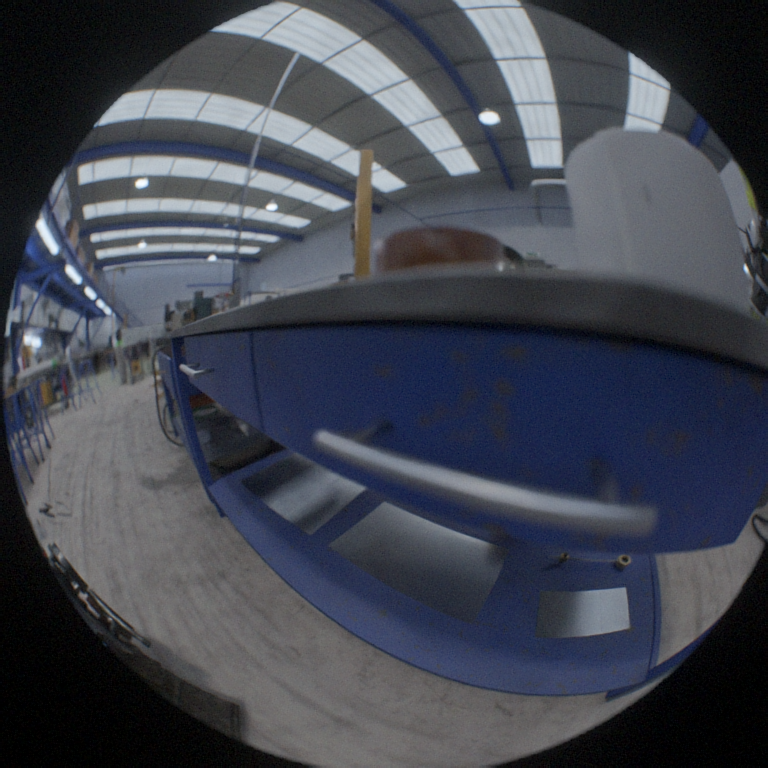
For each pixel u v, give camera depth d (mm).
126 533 497
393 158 6057
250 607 485
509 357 111
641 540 77
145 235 6214
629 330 59
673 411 68
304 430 214
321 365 182
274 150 4617
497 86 2328
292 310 143
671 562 377
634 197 62
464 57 1582
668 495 69
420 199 8834
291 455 1210
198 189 5118
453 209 8267
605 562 453
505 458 121
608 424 89
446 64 1722
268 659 304
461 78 2181
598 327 66
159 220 5733
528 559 568
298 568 555
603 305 62
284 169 5455
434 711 187
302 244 13093
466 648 317
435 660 293
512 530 125
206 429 1377
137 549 461
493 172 6440
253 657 290
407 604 466
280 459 1163
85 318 5262
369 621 409
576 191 106
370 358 156
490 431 123
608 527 58
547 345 100
